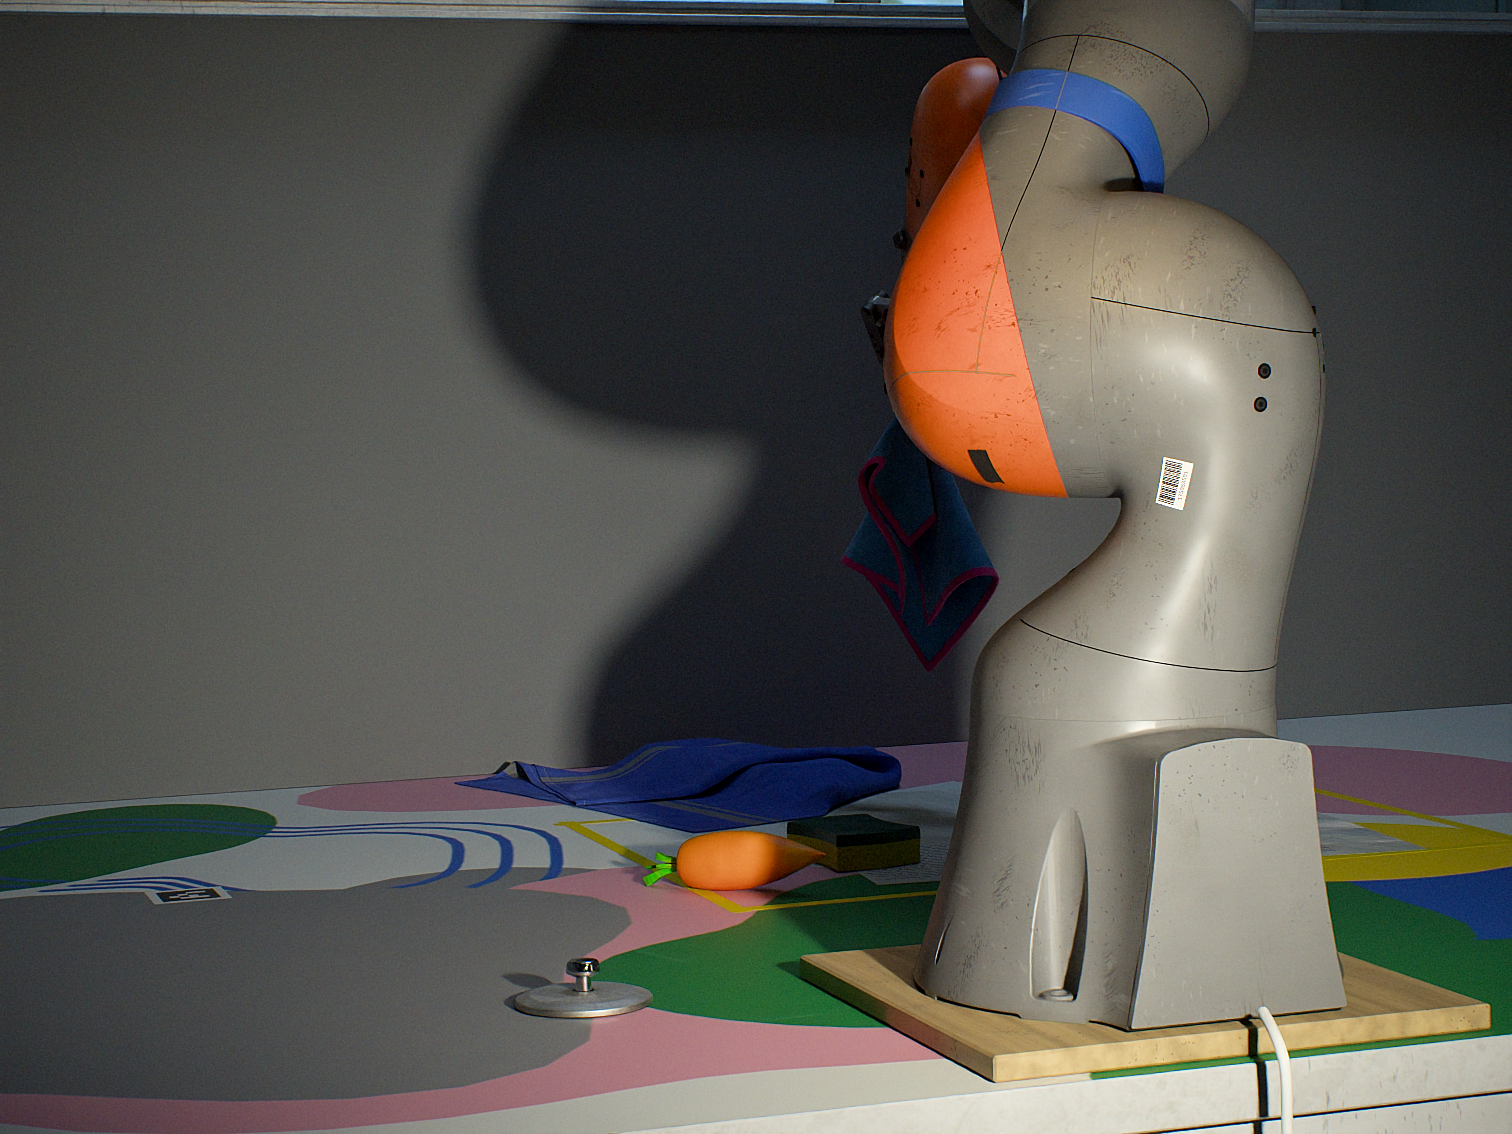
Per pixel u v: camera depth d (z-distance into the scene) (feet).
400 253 8.853
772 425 9.261
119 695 8.658
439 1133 4.753
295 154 8.736
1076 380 5.250
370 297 8.831
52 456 8.560
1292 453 5.299
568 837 7.760
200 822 8.197
